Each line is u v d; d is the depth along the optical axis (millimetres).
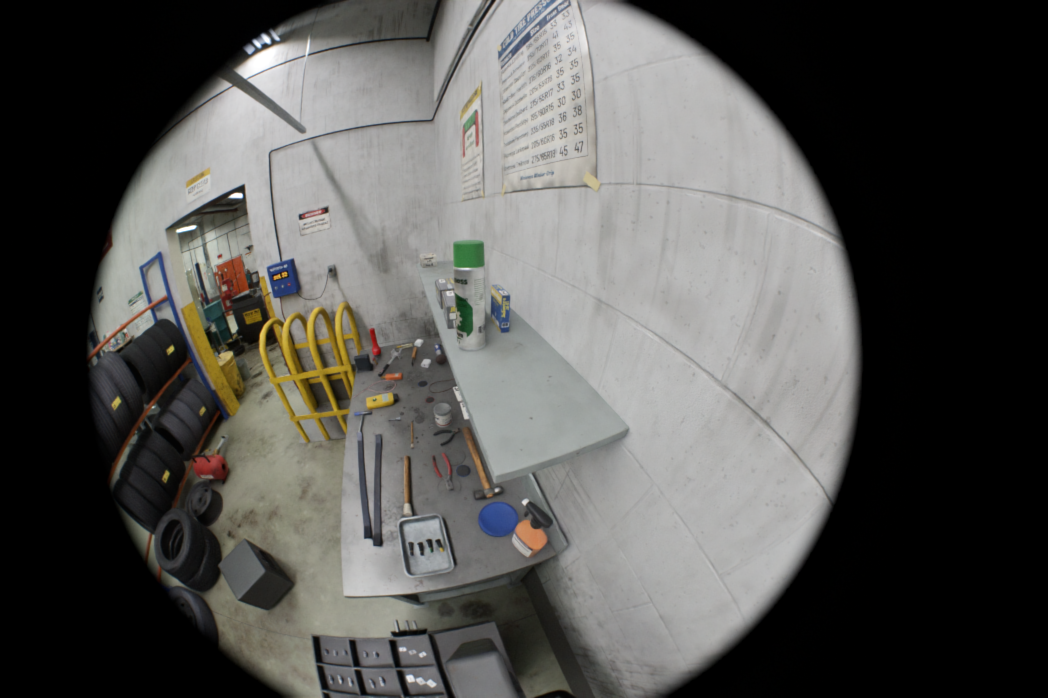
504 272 800
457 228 1320
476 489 839
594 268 395
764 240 112
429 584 540
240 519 1208
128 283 848
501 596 1053
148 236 829
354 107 1198
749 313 151
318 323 2098
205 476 1294
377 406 1194
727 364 188
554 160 398
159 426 1073
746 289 149
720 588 130
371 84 1108
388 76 1101
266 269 1675
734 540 143
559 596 653
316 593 929
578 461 535
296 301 1924
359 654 341
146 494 570
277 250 1635
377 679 274
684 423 255
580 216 391
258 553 862
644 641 221
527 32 243
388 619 887
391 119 1358
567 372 502
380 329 2320
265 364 1552
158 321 1176
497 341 615
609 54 149
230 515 1200
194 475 1373
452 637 437
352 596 471
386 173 1617
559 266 499
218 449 1591
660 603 229
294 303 1926
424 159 1634
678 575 215
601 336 415
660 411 299
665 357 283
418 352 1642
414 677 303
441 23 684
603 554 427
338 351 2231
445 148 1267
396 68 1068
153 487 681
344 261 1902
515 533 600
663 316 275
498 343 606
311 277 1870
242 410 2315
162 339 1152
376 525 693
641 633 240
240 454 1769
